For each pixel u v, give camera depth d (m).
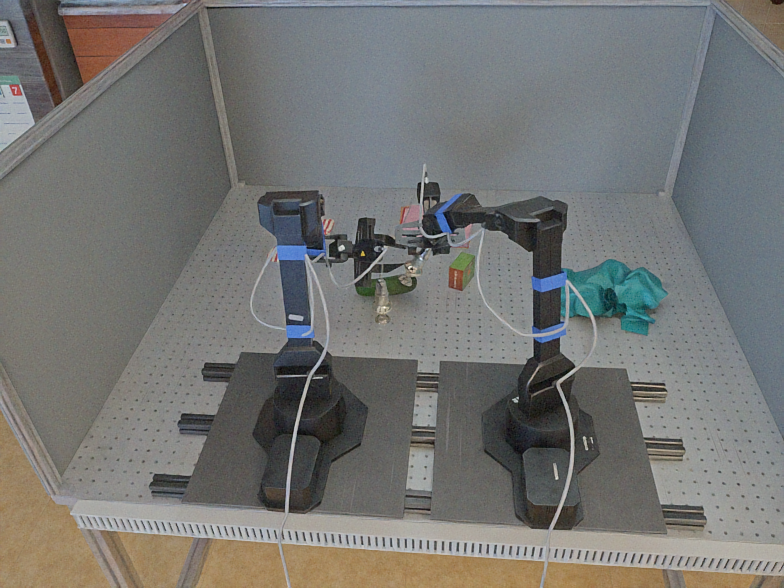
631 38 1.747
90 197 1.303
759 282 1.385
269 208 1.075
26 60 2.081
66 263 1.230
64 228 1.220
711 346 1.472
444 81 1.862
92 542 1.307
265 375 1.385
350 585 1.973
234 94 1.941
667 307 1.583
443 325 1.553
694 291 1.628
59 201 1.202
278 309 1.616
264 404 1.309
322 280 1.705
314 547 2.075
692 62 1.769
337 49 1.835
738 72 1.525
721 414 1.316
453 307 1.604
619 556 1.106
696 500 1.162
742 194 1.484
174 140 1.677
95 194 1.321
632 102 1.848
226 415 1.300
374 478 1.174
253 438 1.253
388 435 1.250
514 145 1.957
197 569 1.790
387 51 1.826
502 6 1.729
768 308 1.341
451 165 2.014
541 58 1.799
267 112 1.965
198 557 1.815
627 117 1.875
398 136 1.973
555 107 1.877
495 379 1.359
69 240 1.237
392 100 1.909
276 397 1.222
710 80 1.699
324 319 1.582
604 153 1.946
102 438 1.310
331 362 1.187
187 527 1.170
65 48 2.219
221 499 1.148
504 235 1.849
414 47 1.813
